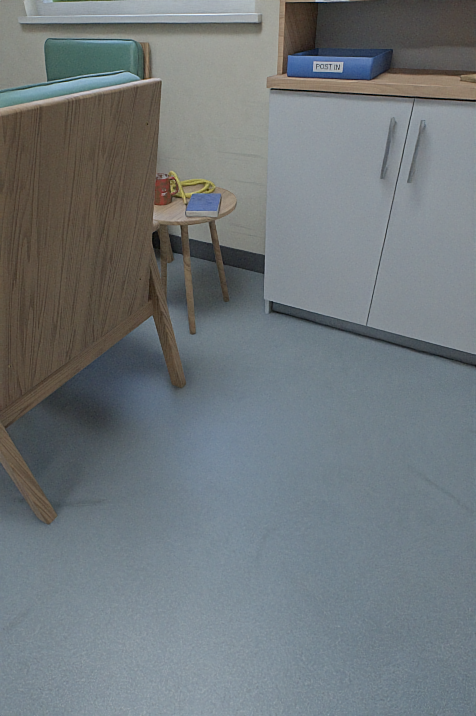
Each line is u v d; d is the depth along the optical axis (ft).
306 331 5.995
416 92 3.912
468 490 4.010
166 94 6.348
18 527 3.799
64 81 2.637
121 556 3.583
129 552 3.608
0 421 3.311
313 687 2.875
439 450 4.372
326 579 3.412
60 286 3.154
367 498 3.963
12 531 3.771
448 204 4.339
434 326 5.149
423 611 3.222
